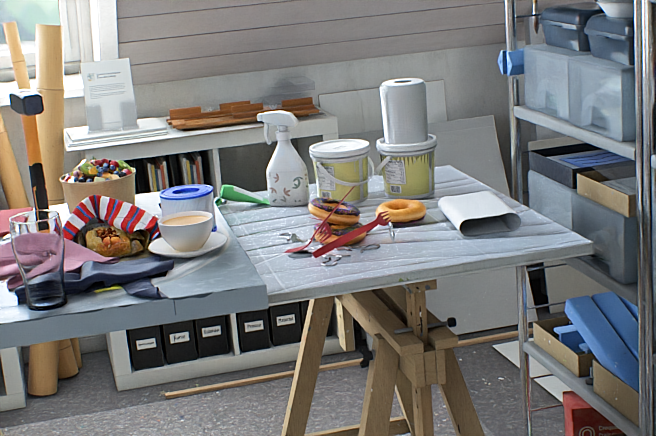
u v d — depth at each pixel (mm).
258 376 3789
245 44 3904
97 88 3644
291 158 2633
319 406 3523
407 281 2128
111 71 3650
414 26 4039
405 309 2379
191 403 3622
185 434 3410
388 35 4046
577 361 2709
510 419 3335
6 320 1917
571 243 2222
